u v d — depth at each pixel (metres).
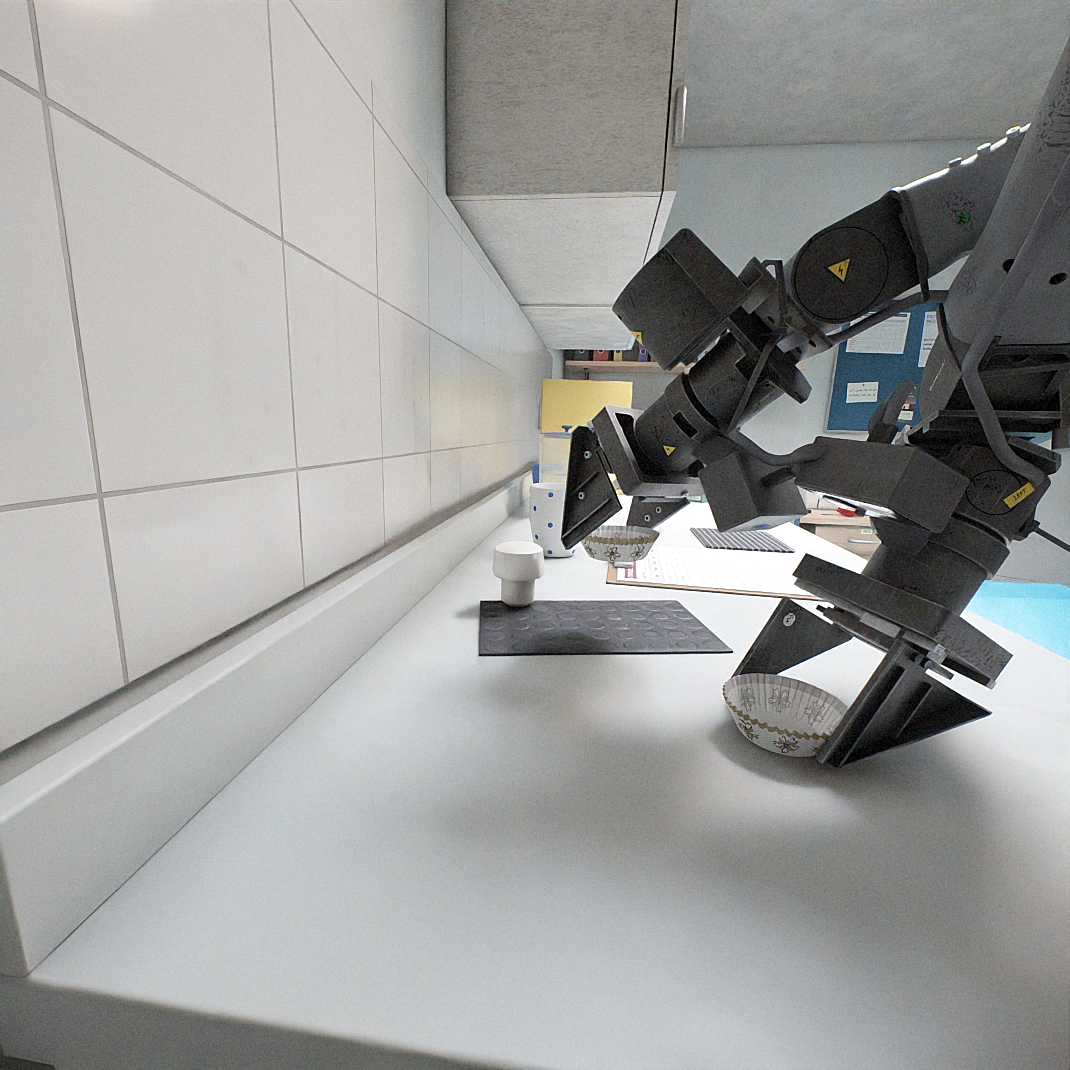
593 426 0.408
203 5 0.264
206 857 0.221
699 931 0.195
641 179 0.649
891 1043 0.161
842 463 0.291
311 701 0.341
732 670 0.411
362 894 0.206
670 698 0.365
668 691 0.375
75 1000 0.169
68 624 0.214
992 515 0.294
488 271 0.926
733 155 2.608
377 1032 0.160
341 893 0.206
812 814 0.258
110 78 0.218
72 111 0.204
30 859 0.170
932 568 0.301
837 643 0.375
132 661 0.245
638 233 0.788
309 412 0.382
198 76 0.264
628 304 0.348
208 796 0.251
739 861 0.228
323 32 0.372
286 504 0.360
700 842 0.238
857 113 2.300
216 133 0.278
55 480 0.205
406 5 0.526
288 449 0.358
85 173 0.210
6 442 0.188
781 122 2.384
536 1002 0.169
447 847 0.230
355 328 0.445
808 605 0.575
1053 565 2.798
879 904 0.209
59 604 0.210
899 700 0.291
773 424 2.837
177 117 0.253
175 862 0.218
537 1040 0.159
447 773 0.279
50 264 0.199
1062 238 0.244
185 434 0.268
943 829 0.250
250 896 0.204
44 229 0.196
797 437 2.834
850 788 0.277
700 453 0.376
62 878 0.182
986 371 0.289
